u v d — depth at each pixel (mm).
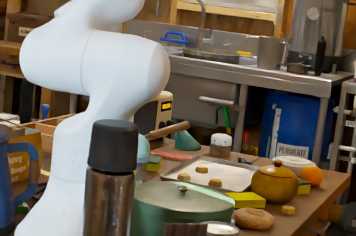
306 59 3582
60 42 1180
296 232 1548
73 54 1170
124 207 1083
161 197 1358
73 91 1207
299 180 1849
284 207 1651
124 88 1161
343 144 4003
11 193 1313
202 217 1304
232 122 3528
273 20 3991
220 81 3523
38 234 1155
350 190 4014
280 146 3563
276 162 1730
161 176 1799
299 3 3619
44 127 2232
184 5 4186
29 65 1196
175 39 4127
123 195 1077
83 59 1166
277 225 1559
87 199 1085
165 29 4222
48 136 2088
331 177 2058
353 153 3549
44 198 1215
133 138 1073
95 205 1075
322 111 3319
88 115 1178
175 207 1309
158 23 4236
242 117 3479
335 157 3332
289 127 3533
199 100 3499
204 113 3573
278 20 3952
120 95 1166
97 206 1074
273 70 3425
